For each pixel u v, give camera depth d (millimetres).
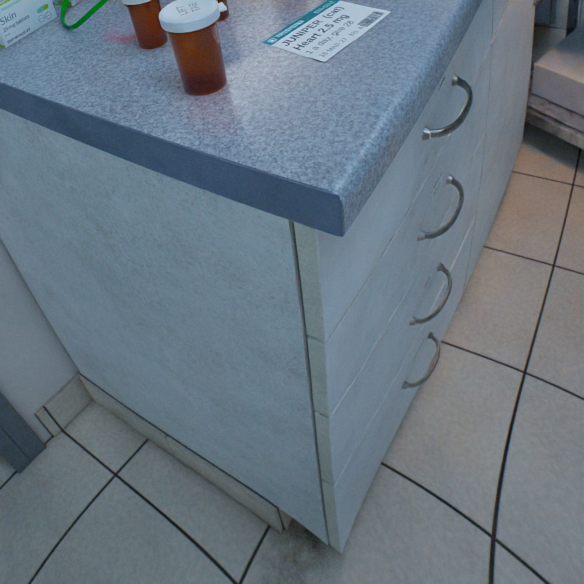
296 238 393
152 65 541
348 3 563
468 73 668
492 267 1172
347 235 422
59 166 590
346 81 443
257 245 424
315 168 363
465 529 755
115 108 487
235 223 428
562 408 860
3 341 937
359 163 359
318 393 486
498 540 741
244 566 774
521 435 840
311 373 475
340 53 483
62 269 765
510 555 727
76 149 543
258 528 816
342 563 752
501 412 880
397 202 510
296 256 406
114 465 971
